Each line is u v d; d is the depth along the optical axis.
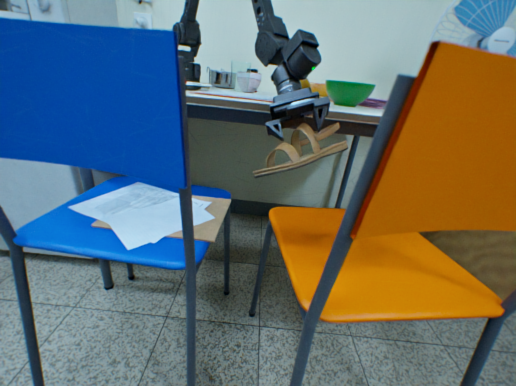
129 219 0.584
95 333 0.801
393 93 0.220
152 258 0.476
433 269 0.533
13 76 0.315
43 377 0.635
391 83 1.258
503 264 1.018
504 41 0.848
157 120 0.302
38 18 0.823
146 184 0.779
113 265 1.083
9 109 0.338
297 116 0.547
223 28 1.188
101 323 0.834
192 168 1.496
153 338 0.805
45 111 0.335
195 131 1.401
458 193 0.274
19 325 0.801
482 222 0.309
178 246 0.517
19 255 0.512
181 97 0.306
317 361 0.789
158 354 0.761
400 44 1.186
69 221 0.562
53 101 0.326
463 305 0.443
